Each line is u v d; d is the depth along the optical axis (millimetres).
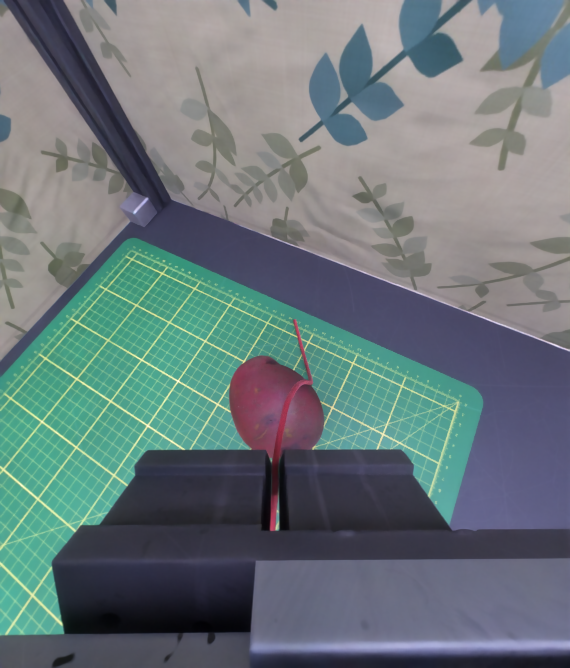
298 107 193
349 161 209
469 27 125
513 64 129
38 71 235
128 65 232
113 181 331
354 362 272
